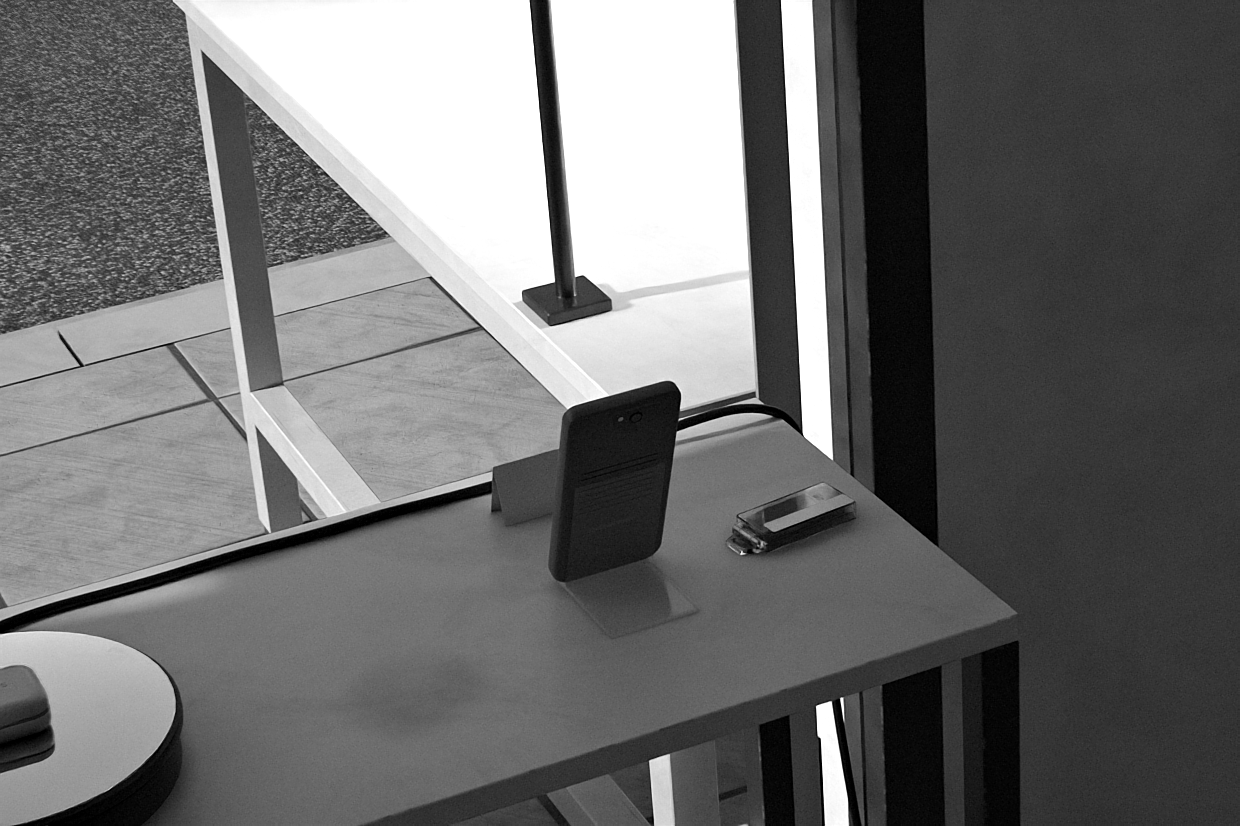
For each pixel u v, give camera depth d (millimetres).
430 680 1641
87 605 1741
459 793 1541
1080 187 2007
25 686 1547
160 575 1755
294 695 1637
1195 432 2142
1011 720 1690
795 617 1674
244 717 1620
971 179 1965
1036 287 2025
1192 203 2055
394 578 1744
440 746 1582
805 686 1613
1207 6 1993
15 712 1532
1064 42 1953
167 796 1544
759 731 2003
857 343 1997
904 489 2045
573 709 1605
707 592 1705
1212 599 2217
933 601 1679
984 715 1680
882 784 2150
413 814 1533
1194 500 2168
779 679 1617
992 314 2018
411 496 1833
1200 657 2236
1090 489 2120
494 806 1554
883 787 2150
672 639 1662
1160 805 2281
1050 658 2169
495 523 1795
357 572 1754
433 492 1836
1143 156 2020
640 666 1639
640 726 1585
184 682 1657
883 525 1760
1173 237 2060
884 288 1969
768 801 2031
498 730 1592
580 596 1711
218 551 1788
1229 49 2016
